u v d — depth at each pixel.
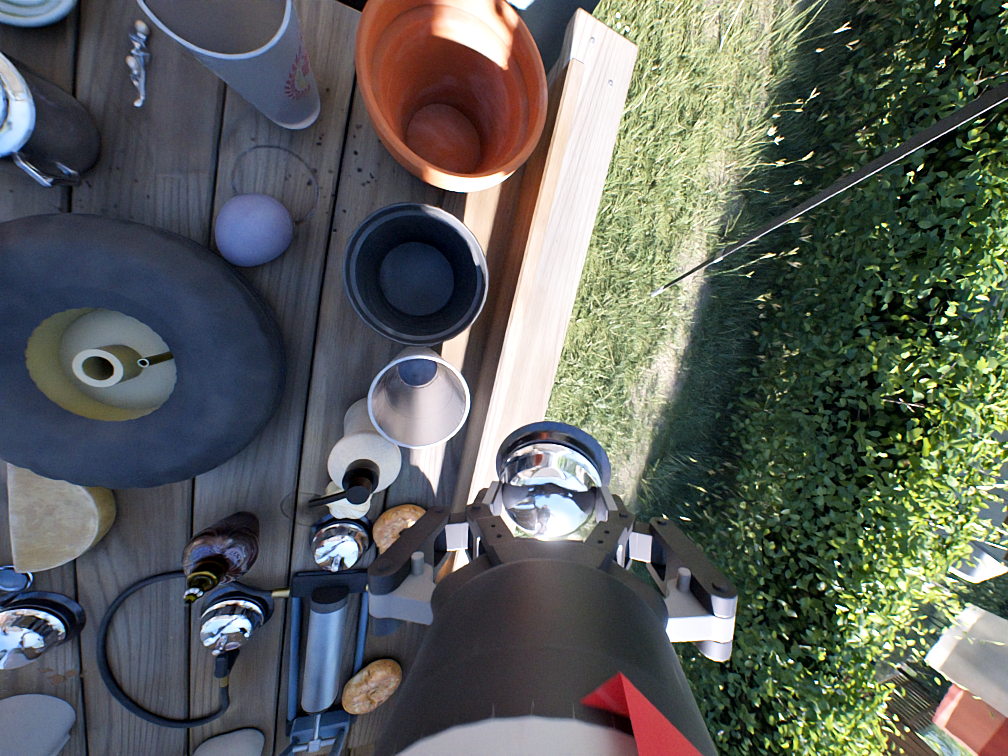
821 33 2.033
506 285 0.409
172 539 0.386
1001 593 5.660
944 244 1.459
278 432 0.399
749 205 2.232
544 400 0.467
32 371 0.264
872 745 1.631
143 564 0.381
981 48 1.411
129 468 0.289
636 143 1.810
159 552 0.384
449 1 0.259
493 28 0.276
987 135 1.364
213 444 0.311
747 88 1.990
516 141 0.312
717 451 2.713
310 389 0.402
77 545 0.333
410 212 0.305
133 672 0.405
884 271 1.824
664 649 0.075
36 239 0.237
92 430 0.279
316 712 0.421
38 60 0.262
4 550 0.332
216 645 0.382
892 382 1.617
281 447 0.404
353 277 0.302
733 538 2.334
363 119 0.353
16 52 0.257
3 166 0.236
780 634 2.017
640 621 0.078
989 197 1.481
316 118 0.339
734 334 2.383
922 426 1.642
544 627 0.067
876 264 1.707
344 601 0.437
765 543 2.013
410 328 0.356
